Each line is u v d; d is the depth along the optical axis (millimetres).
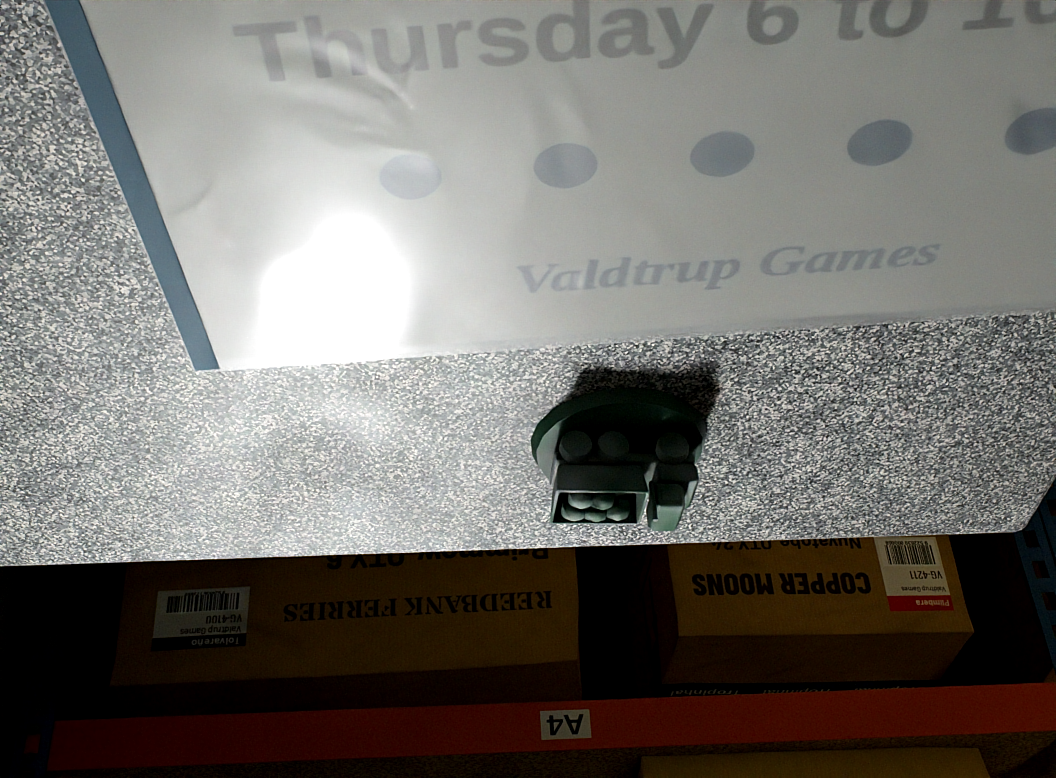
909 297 267
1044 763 1434
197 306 259
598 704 1367
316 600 1465
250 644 1435
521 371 282
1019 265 261
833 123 229
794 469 317
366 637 1438
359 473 310
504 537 336
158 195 235
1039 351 285
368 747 1336
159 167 230
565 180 237
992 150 236
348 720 1352
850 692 1379
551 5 207
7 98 218
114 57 211
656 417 292
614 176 236
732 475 318
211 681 1411
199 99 218
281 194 236
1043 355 286
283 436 297
